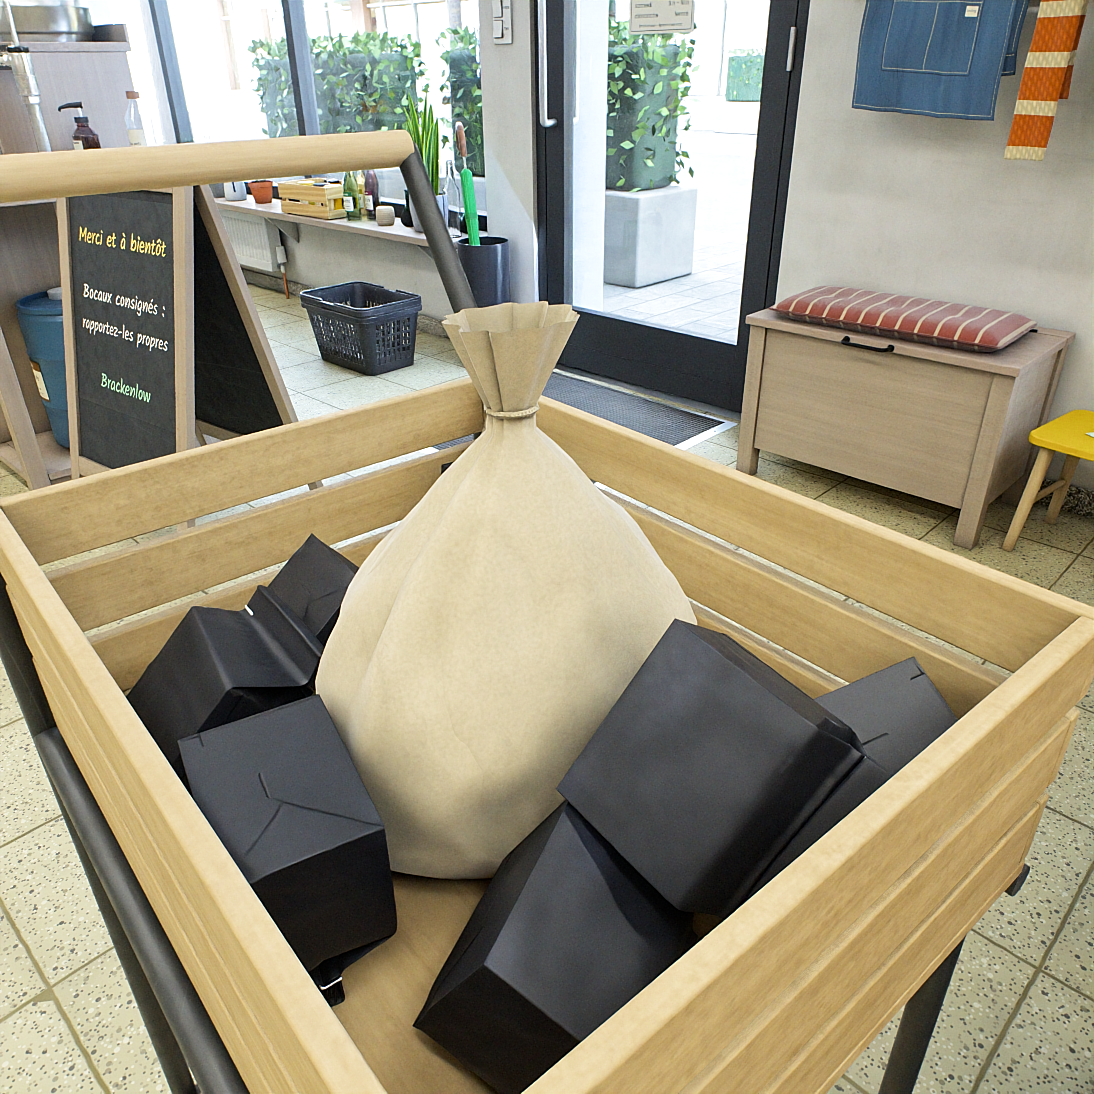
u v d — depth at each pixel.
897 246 2.307
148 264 1.810
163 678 0.545
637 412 2.903
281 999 0.259
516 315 0.446
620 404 2.974
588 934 0.376
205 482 0.641
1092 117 1.917
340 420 0.695
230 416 2.230
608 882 0.399
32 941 1.176
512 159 3.134
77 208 1.930
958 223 2.183
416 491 0.770
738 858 0.382
